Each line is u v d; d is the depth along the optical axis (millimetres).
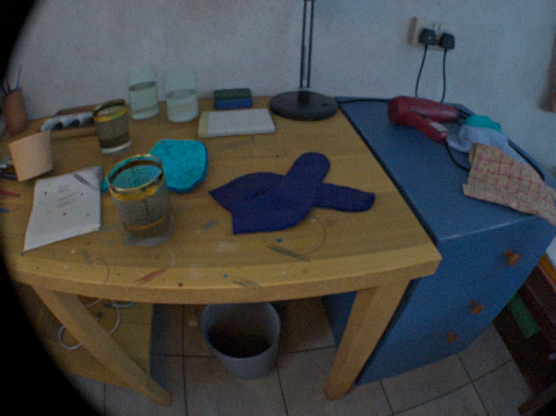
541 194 481
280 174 497
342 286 352
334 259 363
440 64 897
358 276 348
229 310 899
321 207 443
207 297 311
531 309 786
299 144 601
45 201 339
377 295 440
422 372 906
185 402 699
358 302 509
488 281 579
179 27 662
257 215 409
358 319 510
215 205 421
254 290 320
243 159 534
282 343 994
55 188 366
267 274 332
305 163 533
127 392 646
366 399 813
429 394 818
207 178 474
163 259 322
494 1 804
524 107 1084
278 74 805
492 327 1065
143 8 601
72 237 308
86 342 381
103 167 459
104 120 450
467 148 640
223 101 707
